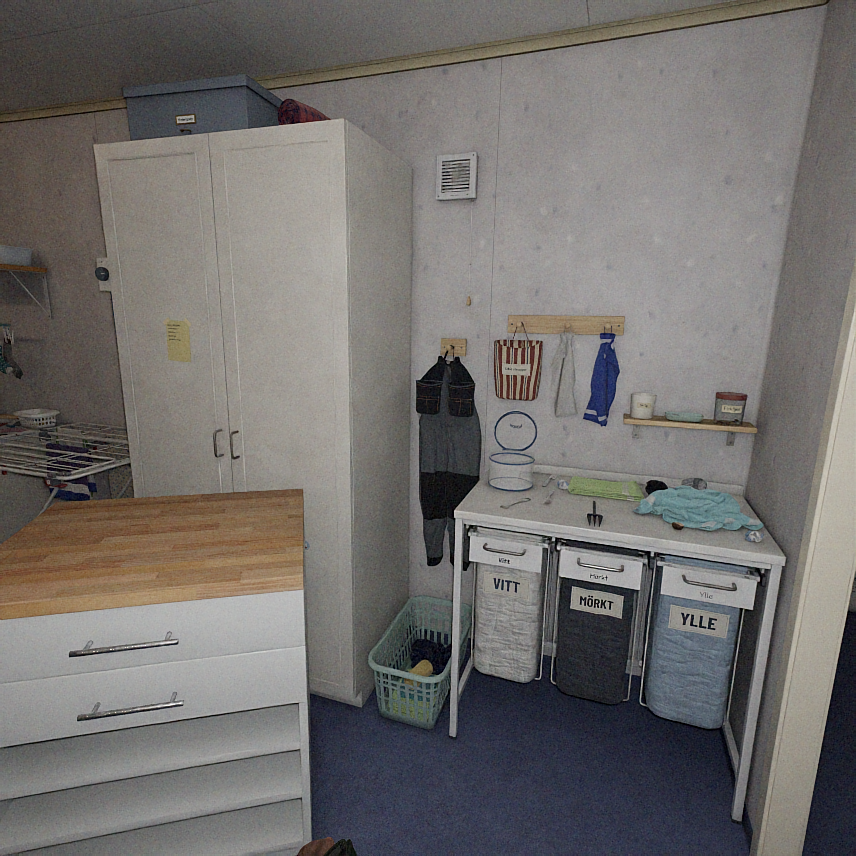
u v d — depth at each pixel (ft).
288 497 5.838
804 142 5.589
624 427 6.807
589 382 6.839
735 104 5.779
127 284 6.578
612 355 6.521
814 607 4.371
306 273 5.741
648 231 6.280
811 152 5.336
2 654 3.812
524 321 6.905
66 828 4.351
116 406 9.658
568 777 6.004
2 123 9.191
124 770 4.292
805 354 4.909
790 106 5.633
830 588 4.305
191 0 5.688
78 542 4.655
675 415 6.266
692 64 5.834
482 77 6.547
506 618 6.148
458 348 7.271
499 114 6.564
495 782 5.920
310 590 6.592
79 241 9.166
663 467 6.749
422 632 8.196
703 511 5.476
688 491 5.656
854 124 4.376
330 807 5.600
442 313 7.301
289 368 6.052
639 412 6.396
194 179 5.967
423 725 6.612
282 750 4.556
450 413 7.110
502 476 6.446
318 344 5.866
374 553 6.926
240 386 6.327
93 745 4.534
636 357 6.595
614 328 6.563
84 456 7.574
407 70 6.810
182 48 6.711
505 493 6.364
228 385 6.382
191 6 5.797
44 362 10.028
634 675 7.420
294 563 4.308
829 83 5.057
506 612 6.133
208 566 4.242
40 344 9.968
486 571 6.108
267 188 5.693
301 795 4.692
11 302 9.991
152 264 6.393
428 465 7.610
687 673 5.572
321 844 3.882
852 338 3.945
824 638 4.394
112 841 4.783
